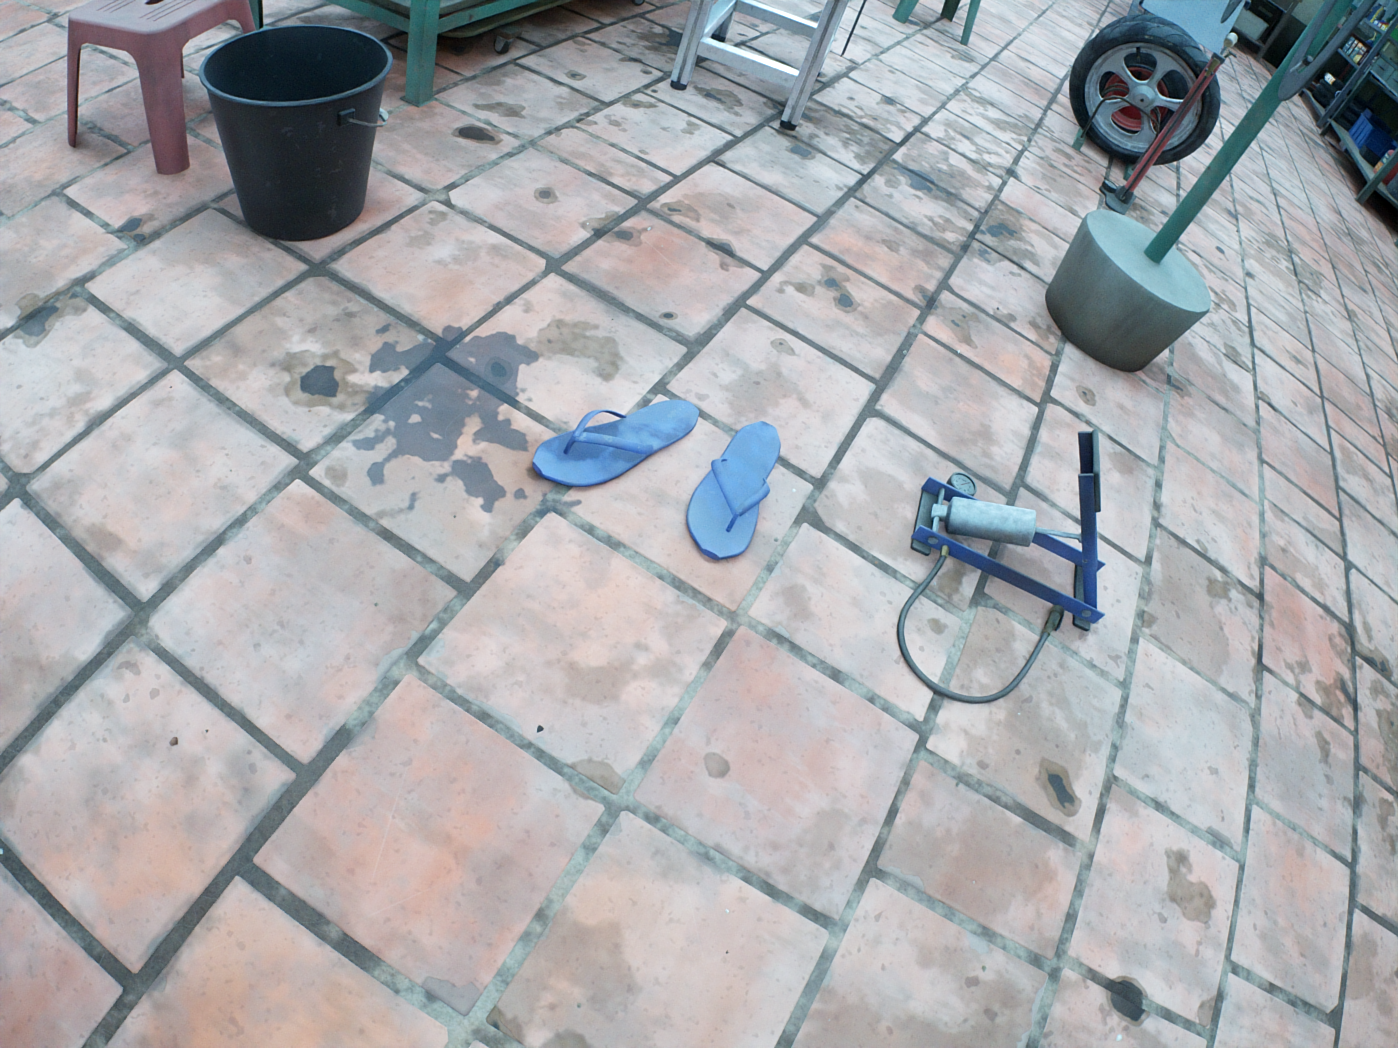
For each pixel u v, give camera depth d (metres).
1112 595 1.197
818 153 1.731
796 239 1.495
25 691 0.685
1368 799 1.123
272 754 0.745
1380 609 1.436
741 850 0.828
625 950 0.739
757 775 0.881
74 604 0.752
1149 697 1.104
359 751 0.773
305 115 0.944
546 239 1.293
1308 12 5.754
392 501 0.943
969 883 0.871
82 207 1.071
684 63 1.685
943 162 1.907
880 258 1.537
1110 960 0.856
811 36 1.910
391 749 0.784
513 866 0.756
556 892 0.755
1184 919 0.911
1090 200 2.086
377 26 1.609
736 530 1.047
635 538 1.011
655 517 1.037
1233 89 4.292
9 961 0.544
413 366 1.066
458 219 1.267
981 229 1.747
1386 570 1.532
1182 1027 0.826
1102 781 1.000
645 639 0.938
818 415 1.227
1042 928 0.860
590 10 1.913
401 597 0.880
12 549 0.757
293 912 0.670
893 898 0.839
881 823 0.887
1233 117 3.680
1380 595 1.465
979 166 1.970
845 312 1.398
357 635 0.840
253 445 0.929
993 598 1.124
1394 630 1.414
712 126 1.677
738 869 0.818
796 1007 0.749
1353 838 1.069
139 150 1.177
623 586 0.969
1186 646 1.185
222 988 0.608
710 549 1.010
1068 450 1.367
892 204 1.687
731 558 1.034
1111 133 2.294
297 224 1.111
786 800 0.873
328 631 0.832
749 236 1.453
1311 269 2.542
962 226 1.726
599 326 1.207
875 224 1.611
